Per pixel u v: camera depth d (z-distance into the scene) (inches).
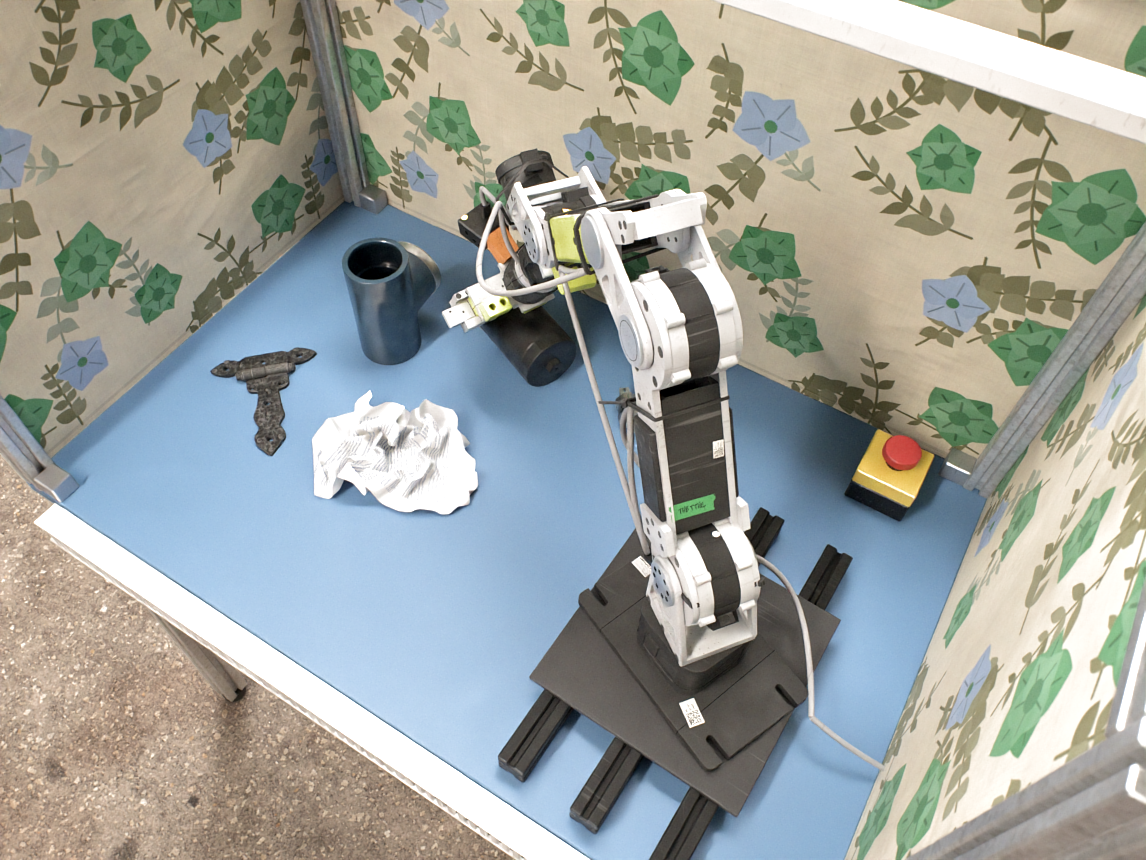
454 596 38.24
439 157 47.03
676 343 25.45
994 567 32.47
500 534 39.99
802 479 41.96
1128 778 11.63
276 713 63.81
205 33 38.87
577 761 34.41
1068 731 17.93
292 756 62.13
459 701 35.66
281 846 58.84
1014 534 31.95
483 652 36.84
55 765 61.49
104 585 69.20
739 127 36.01
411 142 47.39
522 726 33.95
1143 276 30.27
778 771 34.34
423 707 35.49
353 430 43.03
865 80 31.87
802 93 33.51
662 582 30.64
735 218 39.36
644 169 40.17
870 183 34.63
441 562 39.15
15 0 31.38
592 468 42.09
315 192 49.86
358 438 41.81
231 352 45.71
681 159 38.68
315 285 48.51
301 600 38.00
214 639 37.07
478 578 38.74
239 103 42.27
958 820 21.95
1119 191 29.89
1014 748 20.57
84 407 42.29
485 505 40.83
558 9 36.67
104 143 36.96
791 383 44.80
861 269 37.68
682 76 35.76
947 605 37.83
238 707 64.01
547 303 48.07
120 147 37.70
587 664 35.14
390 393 44.40
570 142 41.40
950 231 34.24
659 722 33.89
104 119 36.47
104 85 35.79
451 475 41.47
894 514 40.51
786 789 33.97
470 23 39.63
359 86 46.48
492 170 45.56
